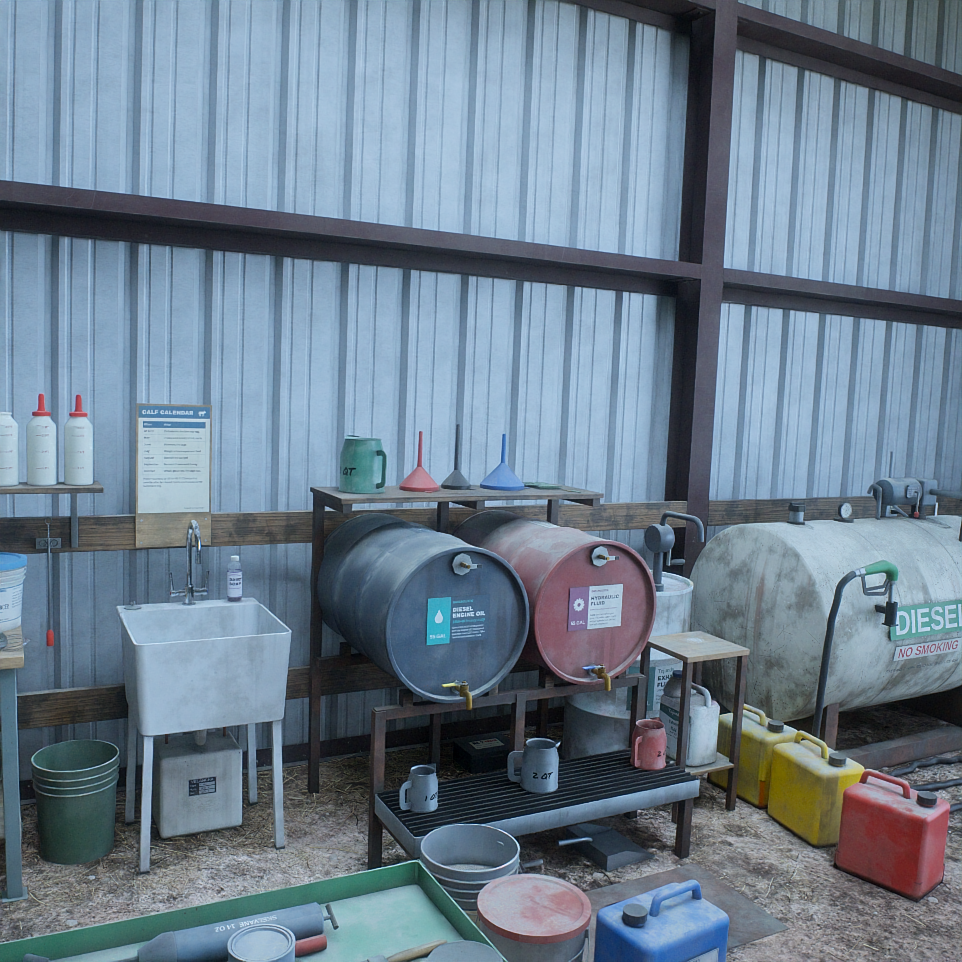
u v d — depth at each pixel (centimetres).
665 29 484.9
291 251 407.1
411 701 335.7
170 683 323.7
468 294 449.3
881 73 553.0
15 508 367.8
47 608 380.3
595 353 486.7
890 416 597.5
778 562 429.6
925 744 466.0
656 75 485.4
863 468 591.0
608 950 255.8
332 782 413.1
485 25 438.2
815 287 527.1
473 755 429.0
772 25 492.5
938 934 308.6
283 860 343.8
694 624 482.3
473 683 343.5
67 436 343.5
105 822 338.8
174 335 388.8
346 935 158.5
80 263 368.8
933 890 337.6
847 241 562.6
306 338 415.3
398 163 425.6
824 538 438.8
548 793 337.2
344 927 160.8
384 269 428.3
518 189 459.0
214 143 387.8
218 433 402.3
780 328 549.0
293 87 399.9
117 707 375.2
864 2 548.7
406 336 438.0
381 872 172.8
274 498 418.1
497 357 460.4
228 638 330.6
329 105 407.9
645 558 521.0
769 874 346.9
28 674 376.6
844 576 399.7
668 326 506.7
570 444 485.8
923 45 576.8
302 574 426.9
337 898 169.2
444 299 443.8
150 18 370.5
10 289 358.7
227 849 349.9
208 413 378.5
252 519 392.6
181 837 356.8
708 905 264.1
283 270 406.9
